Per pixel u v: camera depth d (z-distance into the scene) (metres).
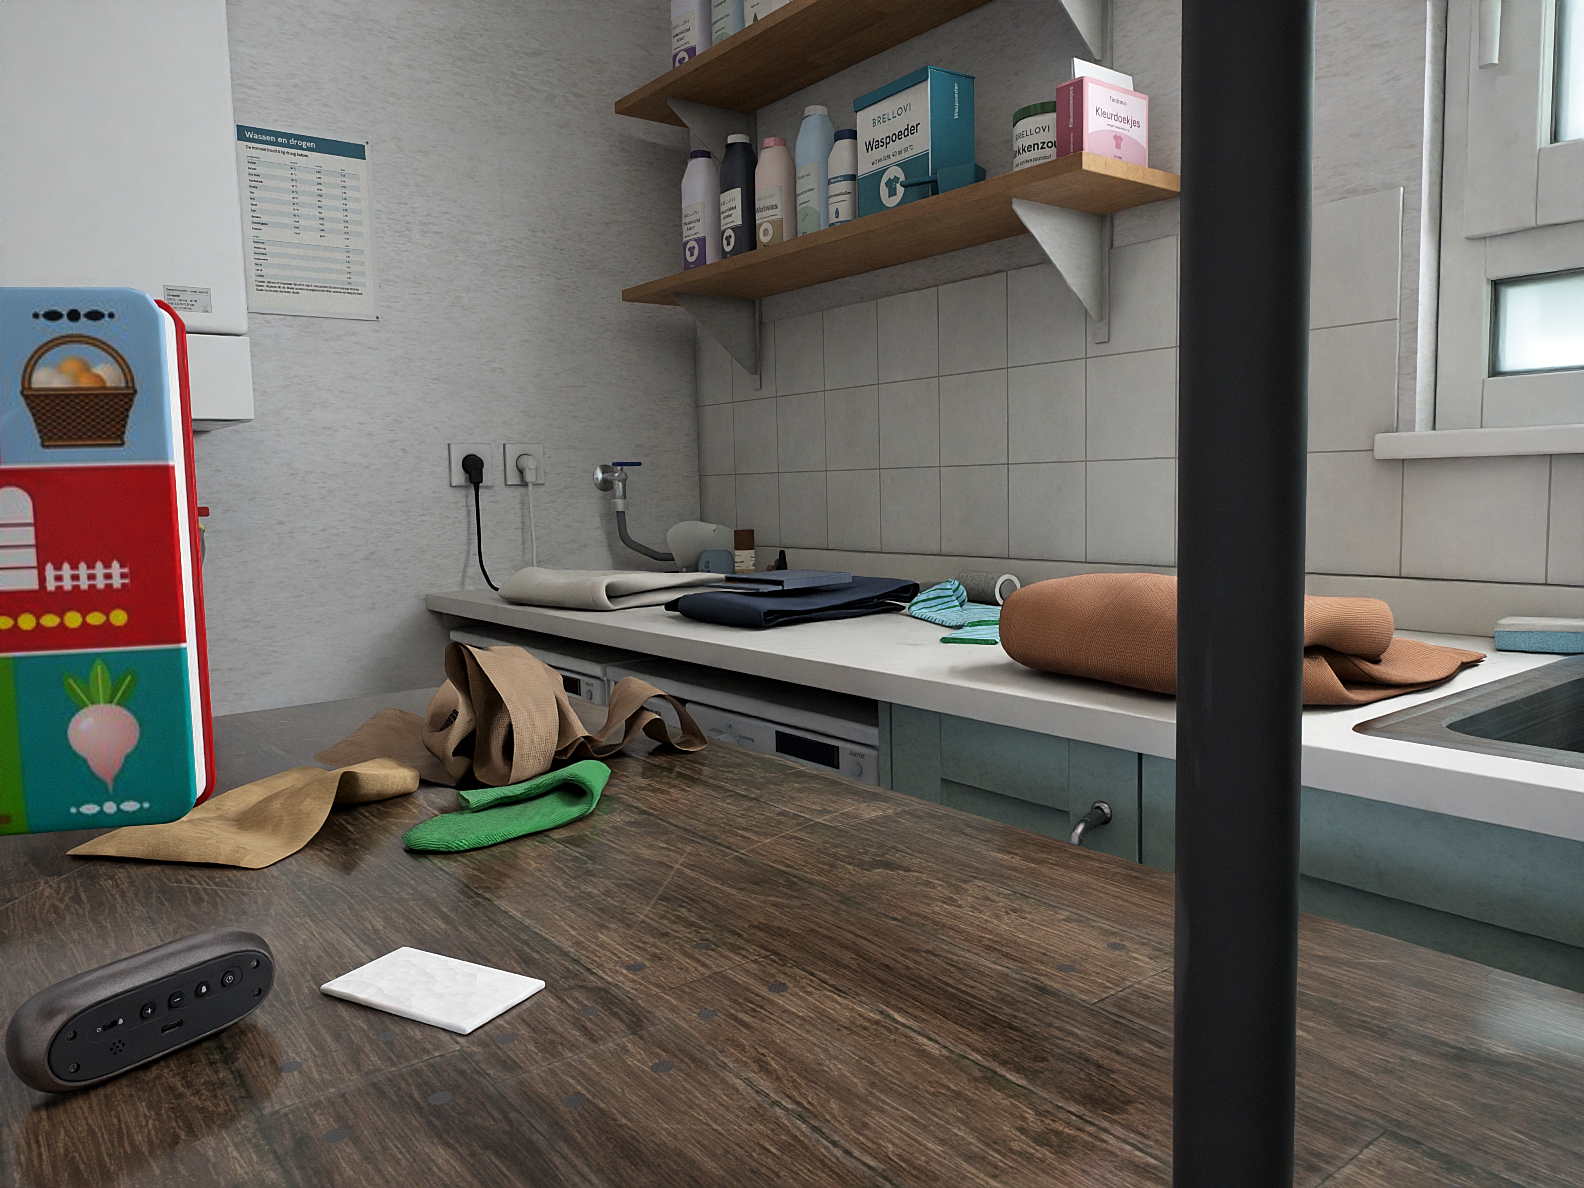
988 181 1.475
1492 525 1.241
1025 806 1.036
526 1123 0.445
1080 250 1.578
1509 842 0.710
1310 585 1.401
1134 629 0.956
